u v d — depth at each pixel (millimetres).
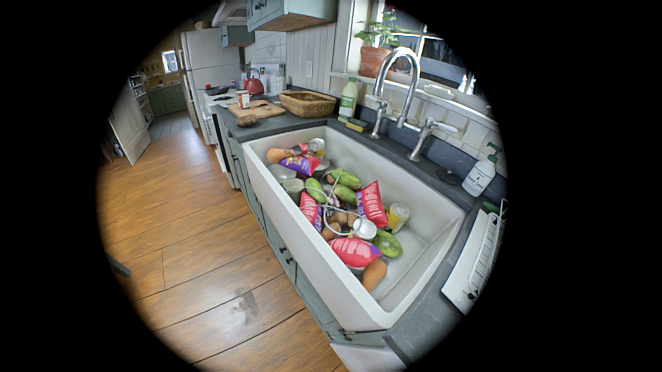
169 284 934
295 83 1171
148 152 2381
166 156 2260
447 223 449
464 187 430
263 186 542
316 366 666
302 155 698
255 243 1258
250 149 616
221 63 1758
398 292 318
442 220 463
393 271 469
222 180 1833
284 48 1105
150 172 1928
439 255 300
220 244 1228
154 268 998
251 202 1245
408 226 594
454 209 419
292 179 661
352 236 491
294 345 753
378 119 619
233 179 1631
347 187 659
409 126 521
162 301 835
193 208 1491
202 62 1625
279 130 716
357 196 601
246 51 1757
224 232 1315
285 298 962
